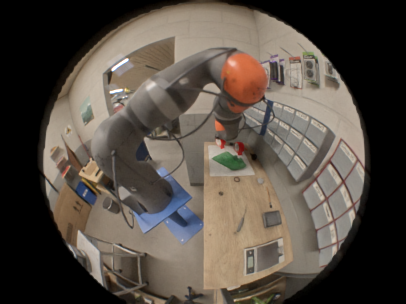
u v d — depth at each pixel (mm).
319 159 151
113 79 1057
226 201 474
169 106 158
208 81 193
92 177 623
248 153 810
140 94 124
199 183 1531
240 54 89
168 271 508
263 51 245
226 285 124
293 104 274
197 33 209
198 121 834
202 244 867
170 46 723
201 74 154
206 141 988
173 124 3250
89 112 475
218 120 386
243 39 219
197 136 946
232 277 158
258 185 541
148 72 1923
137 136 235
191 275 504
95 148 116
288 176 386
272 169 549
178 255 724
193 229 1019
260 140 701
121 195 275
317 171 186
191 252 774
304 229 172
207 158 753
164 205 394
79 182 686
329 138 89
